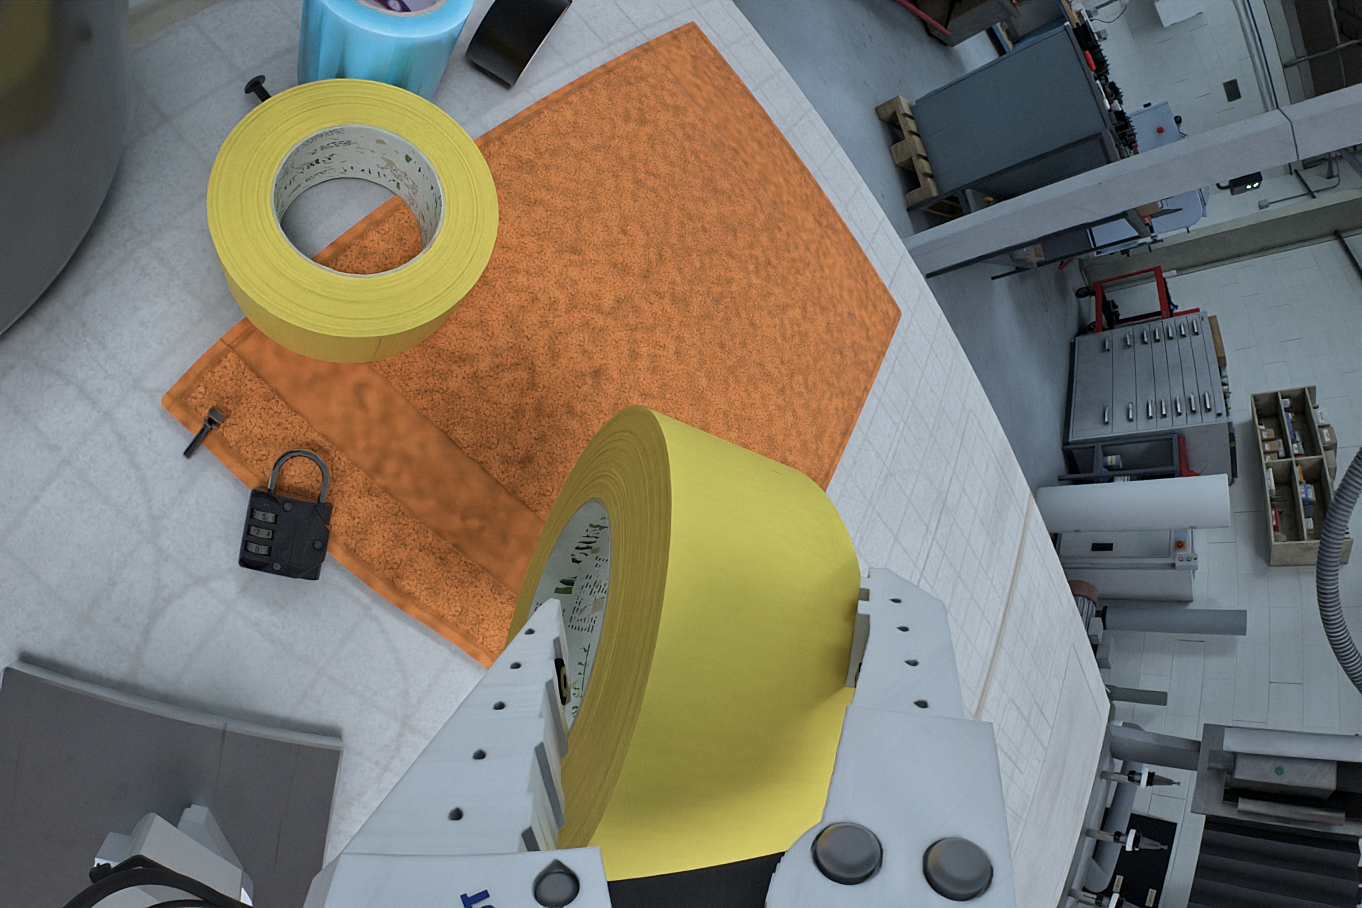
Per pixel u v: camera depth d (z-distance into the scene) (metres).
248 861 0.167
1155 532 2.660
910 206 2.362
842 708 0.096
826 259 0.492
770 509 0.113
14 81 0.071
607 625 0.105
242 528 0.206
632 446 0.134
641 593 0.096
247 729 0.183
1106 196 1.317
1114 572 2.874
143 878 0.081
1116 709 2.597
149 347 0.185
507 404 0.291
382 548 0.242
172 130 0.190
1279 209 3.367
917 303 0.608
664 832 0.081
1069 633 0.913
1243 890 0.845
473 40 0.263
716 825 0.084
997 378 2.801
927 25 3.120
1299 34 2.906
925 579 0.550
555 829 0.068
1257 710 1.966
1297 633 2.023
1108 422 3.326
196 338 0.199
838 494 0.467
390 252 0.257
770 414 0.418
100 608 0.160
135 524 0.175
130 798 0.143
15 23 0.061
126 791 0.142
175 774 0.158
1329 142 0.804
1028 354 3.254
